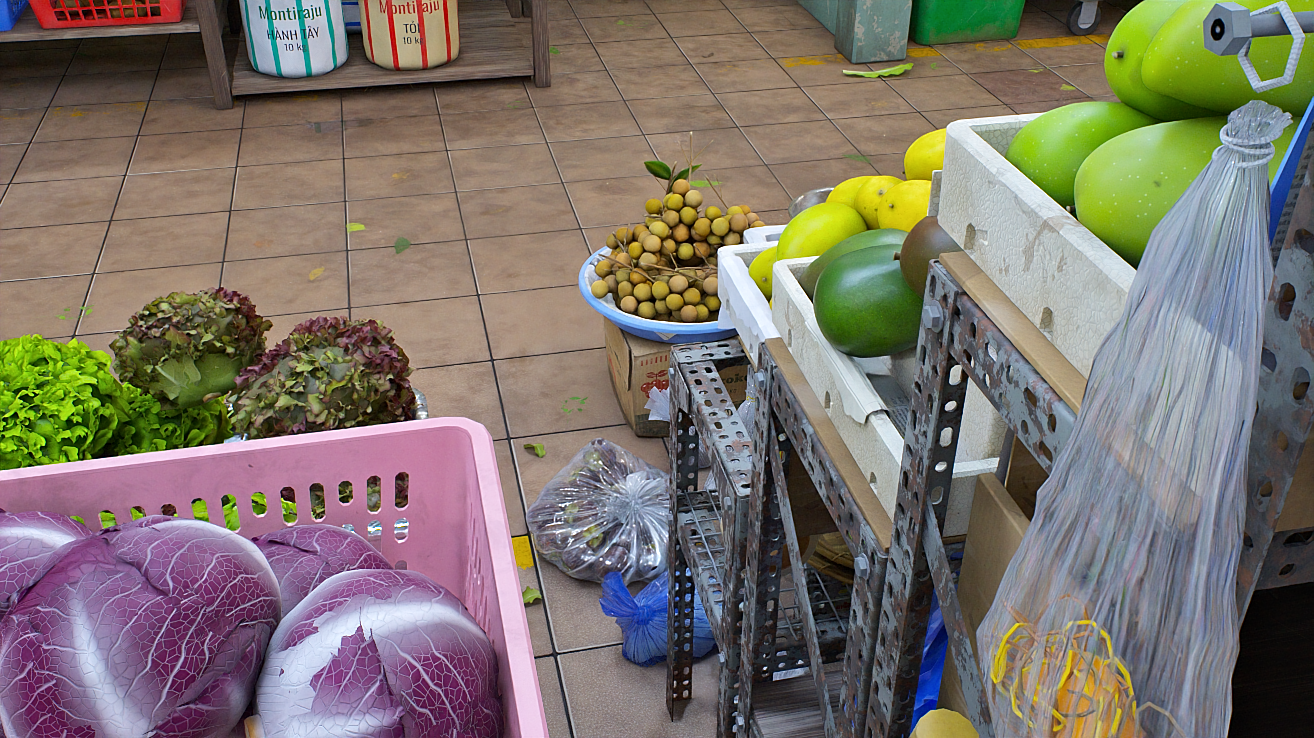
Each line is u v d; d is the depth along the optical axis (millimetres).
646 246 2356
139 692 476
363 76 4069
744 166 3625
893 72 4258
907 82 4223
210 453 651
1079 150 687
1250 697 1392
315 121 3900
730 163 3642
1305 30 389
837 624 1475
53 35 3762
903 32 4347
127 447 1496
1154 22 676
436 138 3791
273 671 504
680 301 2318
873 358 1097
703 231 2360
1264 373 476
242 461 655
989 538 838
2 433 1355
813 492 1280
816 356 1058
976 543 859
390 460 673
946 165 768
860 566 934
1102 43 4570
